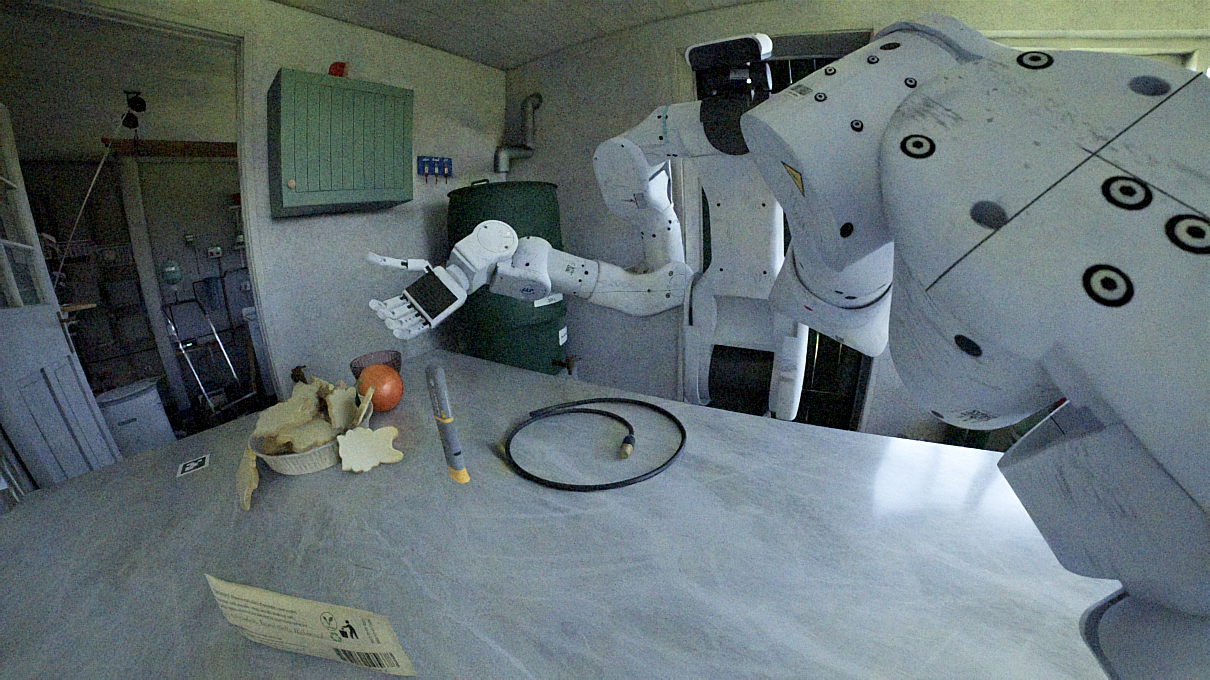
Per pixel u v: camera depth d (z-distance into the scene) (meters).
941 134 0.056
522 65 1.890
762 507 0.330
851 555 0.250
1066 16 0.644
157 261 1.784
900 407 1.407
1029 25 0.722
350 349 1.451
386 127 1.212
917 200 0.056
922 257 0.058
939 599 0.185
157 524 0.224
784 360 0.593
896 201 0.062
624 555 0.285
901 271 0.082
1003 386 0.064
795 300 0.283
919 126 0.060
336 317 1.373
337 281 1.356
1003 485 0.277
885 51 0.091
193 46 0.839
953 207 0.051
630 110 1.678
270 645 0.147
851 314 0.226
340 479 0.361
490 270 0.638
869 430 1.506
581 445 0.464
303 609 0.146
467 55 1.650
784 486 0.357
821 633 0.188
